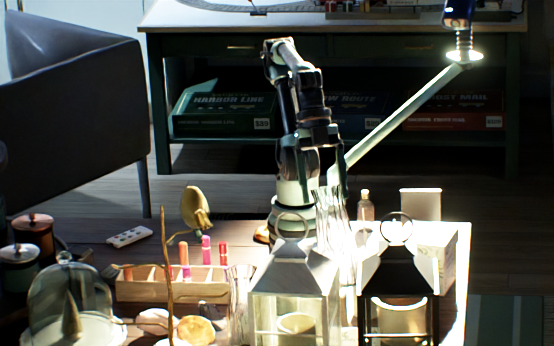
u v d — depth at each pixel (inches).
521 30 223.75
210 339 126.83
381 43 228.57
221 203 230.30
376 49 229.04
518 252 210.64
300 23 228.81
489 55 227.48
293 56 128.44
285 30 228.54
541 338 188.28
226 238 146.16
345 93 245.87
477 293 200.12
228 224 149.06
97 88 207.28
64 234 148.63
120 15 253.45
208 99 246.14
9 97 196.31
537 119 256.22
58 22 220.77
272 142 237.03
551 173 235.16
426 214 137.98
